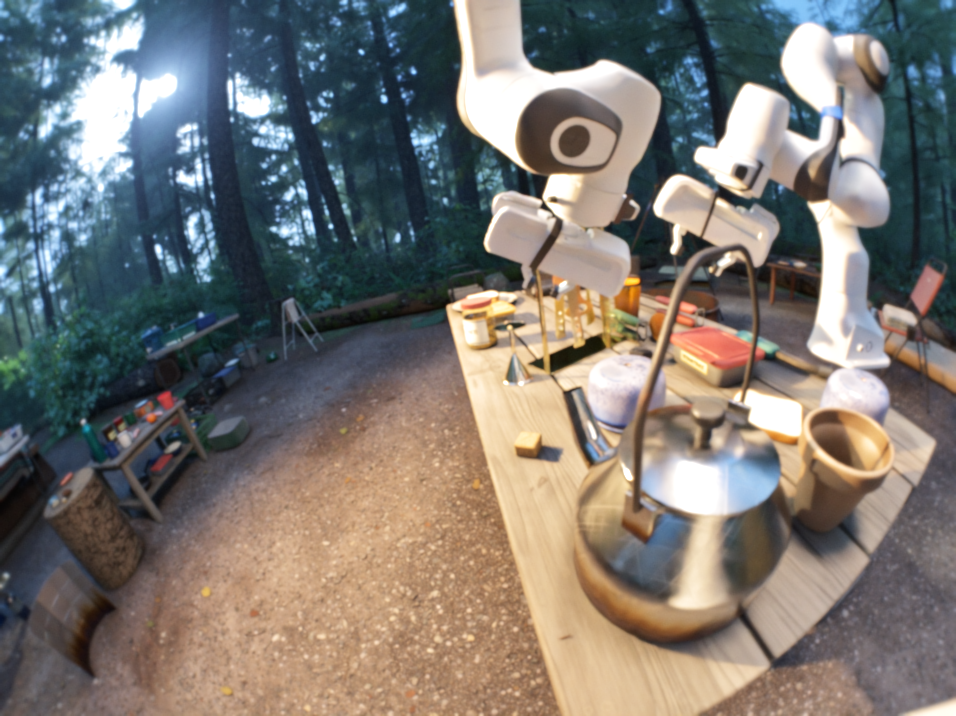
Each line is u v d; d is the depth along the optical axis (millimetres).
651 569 161
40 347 2406
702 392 467
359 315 4747
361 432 1953
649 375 132
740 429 188
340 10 6869
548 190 356
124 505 1142
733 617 149
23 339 5486
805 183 293
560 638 198
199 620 729
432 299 4667
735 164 304
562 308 654
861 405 231
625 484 198
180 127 6722
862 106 191
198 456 1895
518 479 384
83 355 3438
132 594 716
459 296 3684
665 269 4453
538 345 779
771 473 152
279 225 14713
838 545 164
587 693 152
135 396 3692
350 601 904
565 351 711
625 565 173
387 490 1433
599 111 225
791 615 138
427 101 10254
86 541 625
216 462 1808
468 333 807
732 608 137
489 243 435
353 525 1246
